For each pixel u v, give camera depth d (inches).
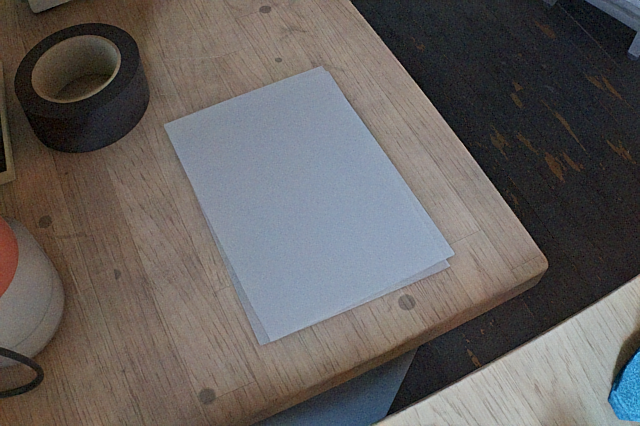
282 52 23.93
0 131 21.00
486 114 66.36
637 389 14.63
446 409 15.06
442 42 71.92
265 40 24.26
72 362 17.41
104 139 21.12
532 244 19.79
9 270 15.26
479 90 68.13
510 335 53.46
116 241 19.54
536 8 76.02
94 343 17.75
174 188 20.61
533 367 15.63
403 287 18.95
